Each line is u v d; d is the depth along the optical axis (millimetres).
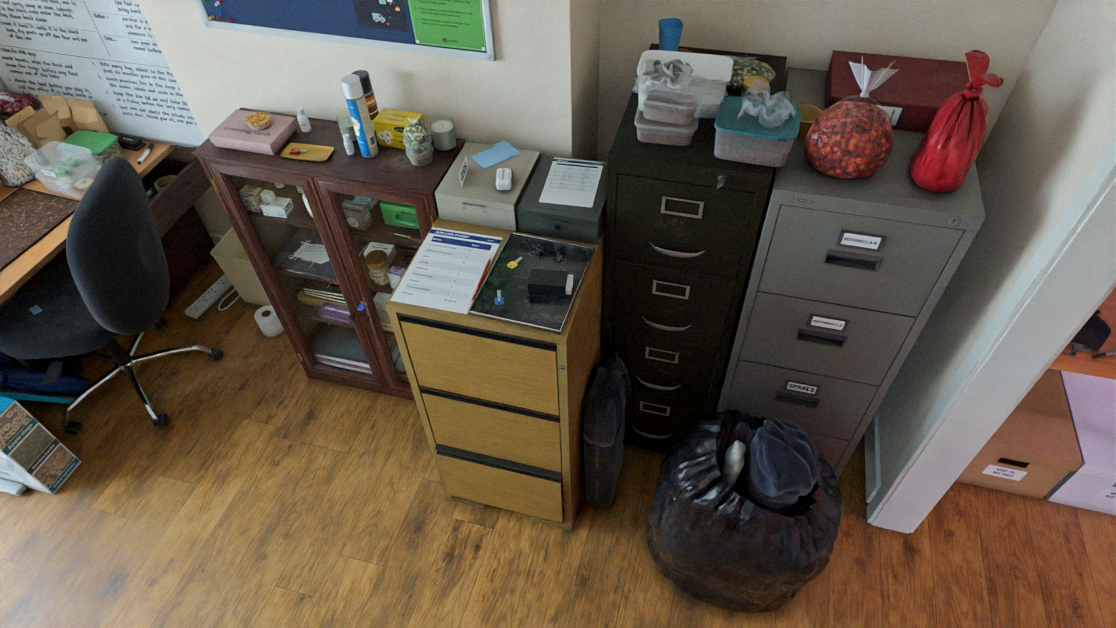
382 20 1914
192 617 2314
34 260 2423
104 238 2201
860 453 2648
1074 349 2037
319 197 2118
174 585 2388
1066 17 1698
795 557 1934
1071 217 1448
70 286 2627
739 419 2073
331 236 2233
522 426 2036
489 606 2306
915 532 2435
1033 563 2353
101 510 2585
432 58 1970
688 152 1719
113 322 2400
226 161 2104
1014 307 1627
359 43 1984
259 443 2757
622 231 1902
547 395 1880
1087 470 2322
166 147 2866
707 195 1739
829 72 1931
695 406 2396
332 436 2769
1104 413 2429
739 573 2030
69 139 2754
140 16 2501
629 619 2265
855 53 1927
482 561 2408
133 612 2332
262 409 2867
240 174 2134
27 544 2507
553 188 1932
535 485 2254
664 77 1638
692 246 1874
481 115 2067
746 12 1980
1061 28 1713
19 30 2697
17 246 2467
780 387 2186
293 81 2168
